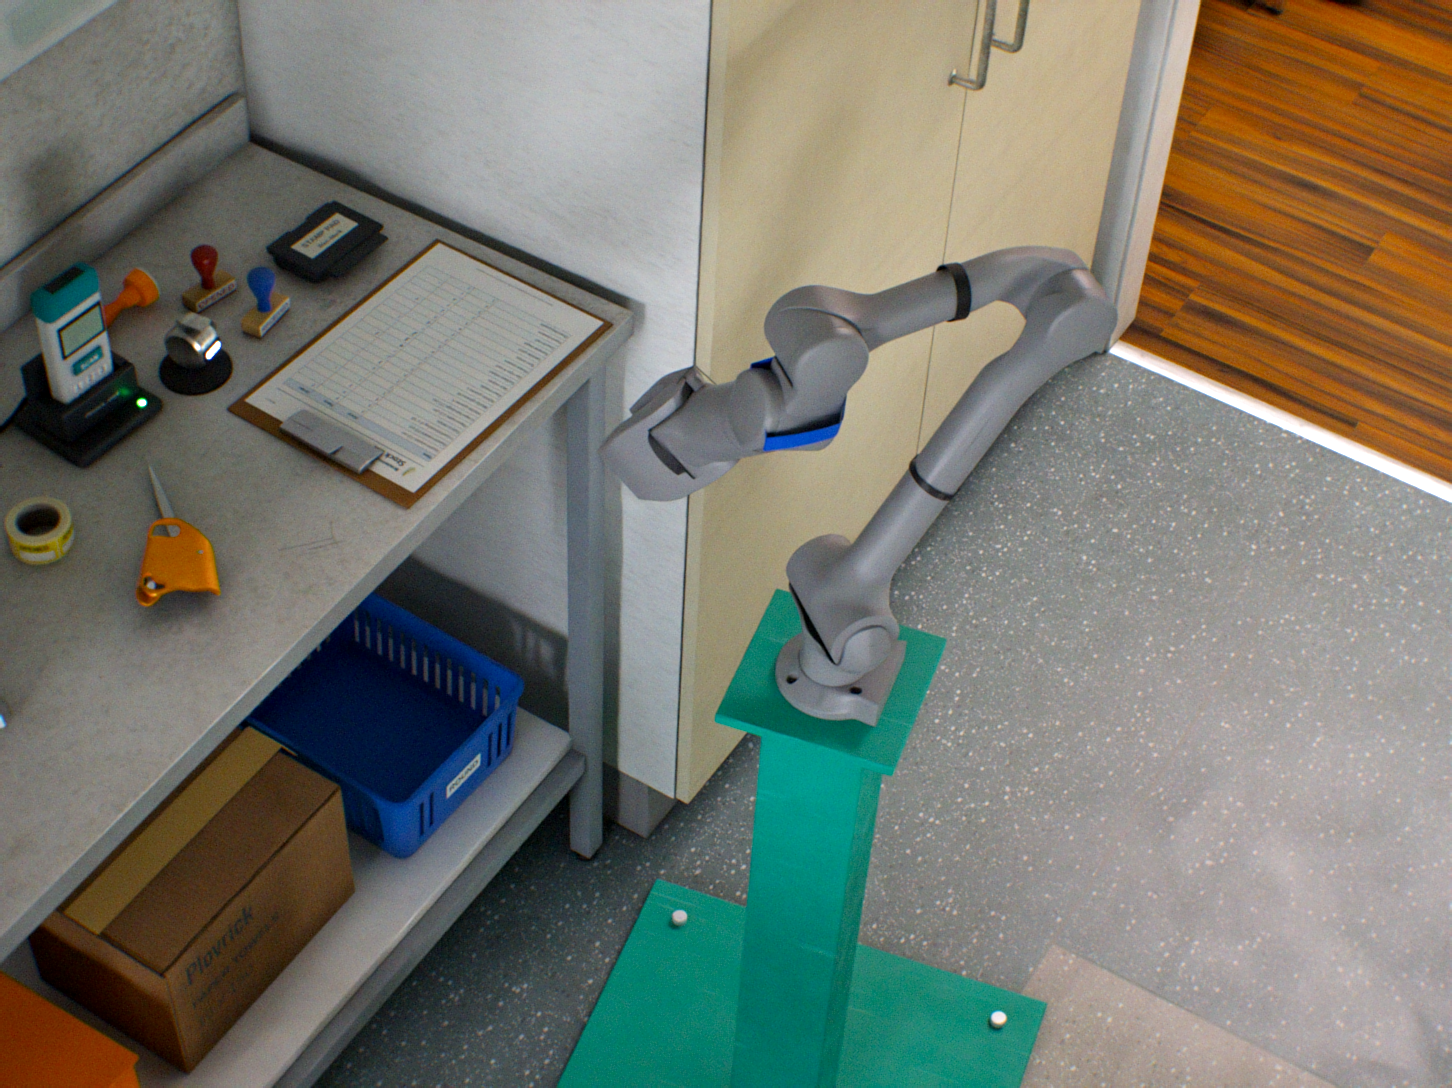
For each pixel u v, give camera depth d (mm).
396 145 2467
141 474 2204
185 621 2082
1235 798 3146
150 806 1967
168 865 2456
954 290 1887
